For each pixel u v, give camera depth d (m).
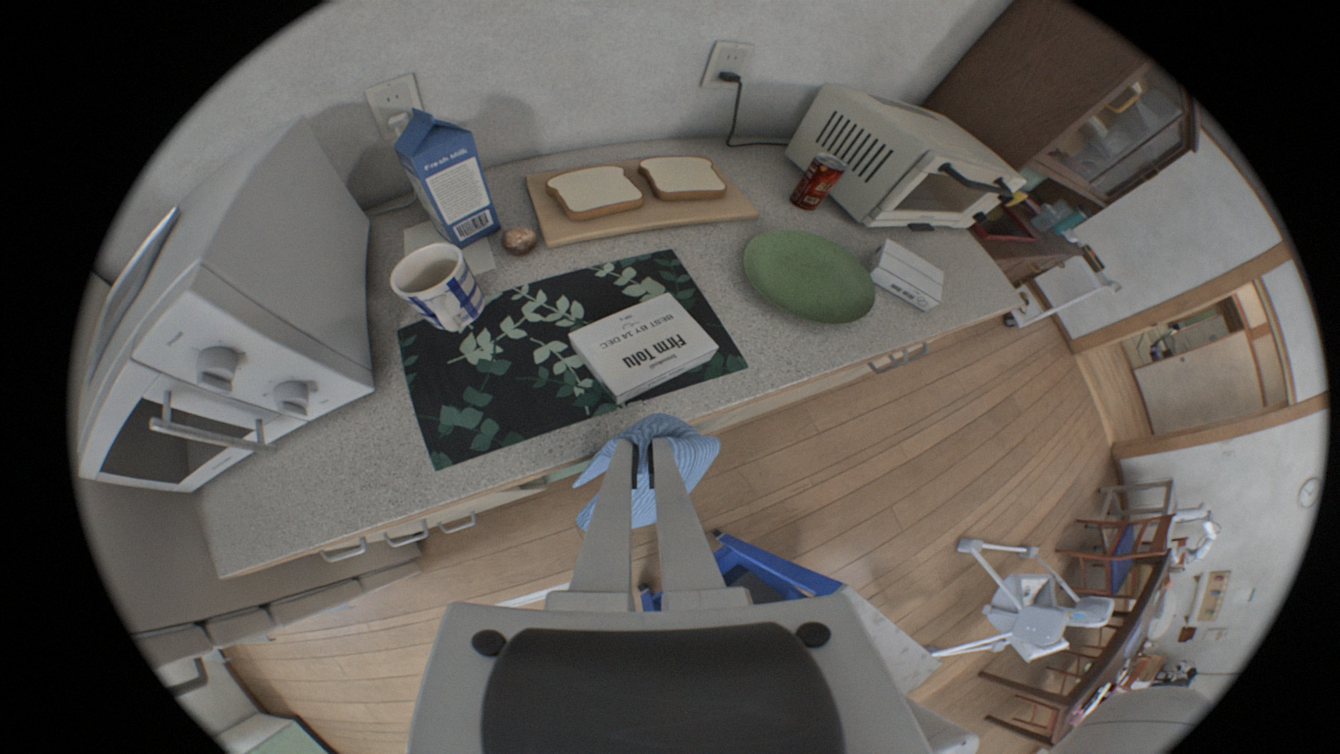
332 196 0.251
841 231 0.542
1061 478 1.684
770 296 0.447
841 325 0.482
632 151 0.518
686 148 0.544
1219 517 0.774
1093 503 1.732
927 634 1.269
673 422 0.266
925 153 0.342
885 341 0.491
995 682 1.092
